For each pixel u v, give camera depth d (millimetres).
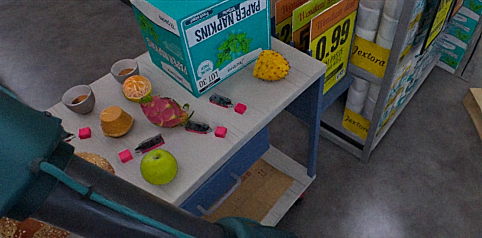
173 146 729
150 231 294
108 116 675
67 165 238
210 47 786
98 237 264
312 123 1208
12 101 214
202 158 723
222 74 880
